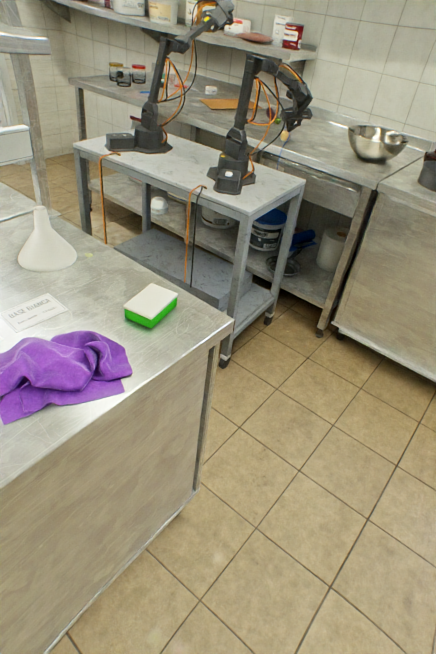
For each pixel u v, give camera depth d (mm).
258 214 1589
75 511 816
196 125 2155
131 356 782
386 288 1947
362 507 1574
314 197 1960
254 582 1331
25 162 3740
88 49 3370
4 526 659
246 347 2187
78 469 754
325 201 1935
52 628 988
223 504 1521
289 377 2055
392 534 1504
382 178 1761
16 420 647
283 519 1504
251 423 1813
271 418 1847
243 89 1563
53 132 3814
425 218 1702
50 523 763
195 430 1118
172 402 929
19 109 3477
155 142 1875
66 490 755
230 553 1392
